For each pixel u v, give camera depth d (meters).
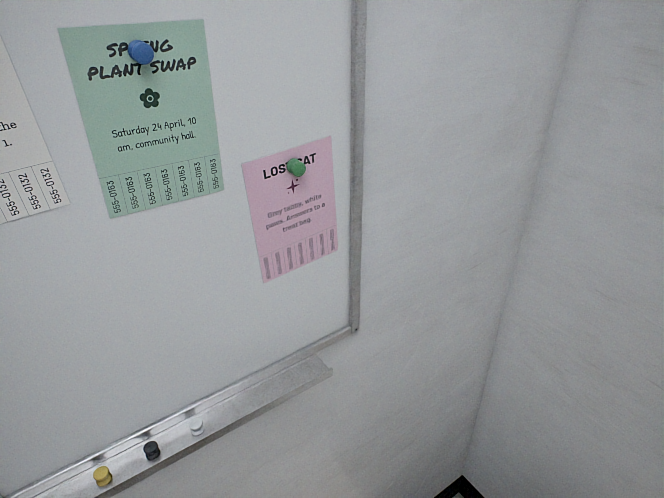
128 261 0.584
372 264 0.886
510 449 1.488
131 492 0.793
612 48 0.865
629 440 1.115
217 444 0.865
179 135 0.547
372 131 0.735
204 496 0.915
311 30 0.583
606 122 0.917
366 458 1.244
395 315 1.010
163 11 0.480
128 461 0.705
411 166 0.823
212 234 0.636
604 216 0.983
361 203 0.762
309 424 1.012
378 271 0.906
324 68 0.618
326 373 0.831
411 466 1.447
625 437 1.121
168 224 0.592
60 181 0.497
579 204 1.021
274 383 0.824
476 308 1.213
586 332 1.114
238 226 0.654
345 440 1.134
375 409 1.150
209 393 0.772
